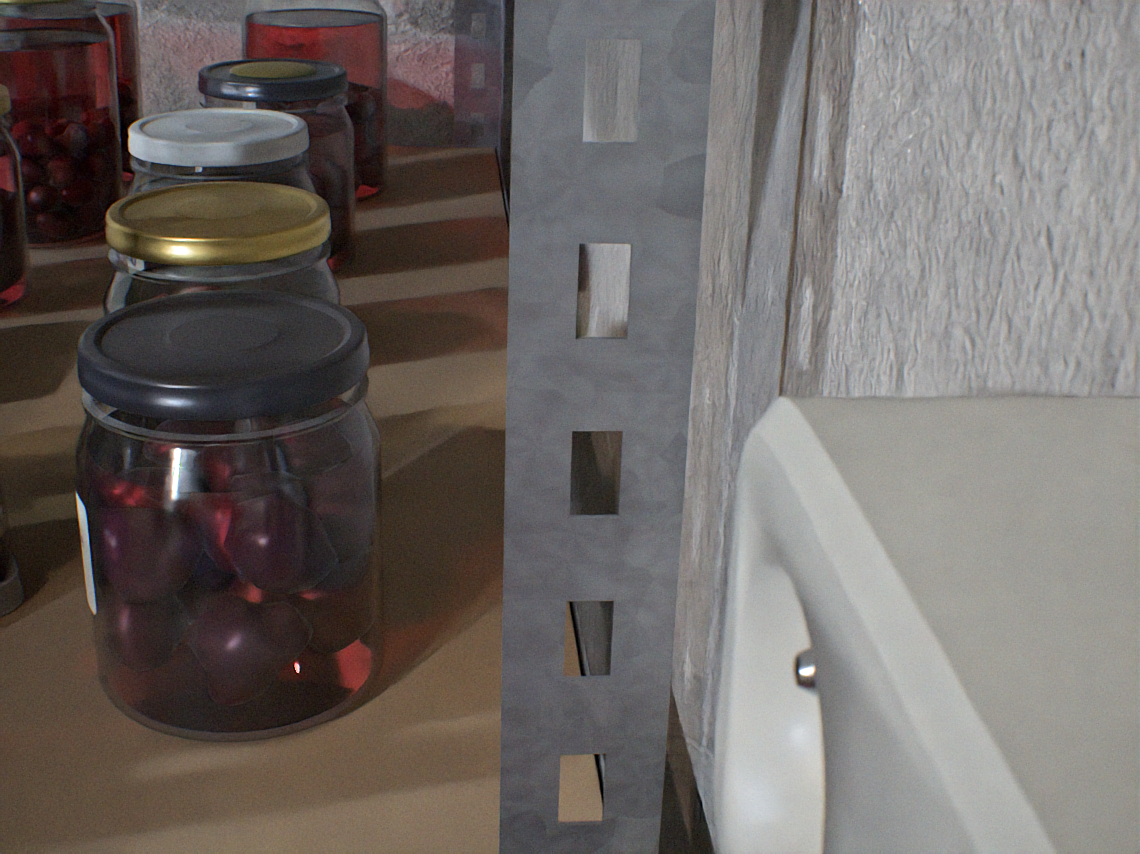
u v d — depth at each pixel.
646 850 0.340
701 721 0.447
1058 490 0.134
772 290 0.353
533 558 0.309
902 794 0.106
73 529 0.555
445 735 0.444
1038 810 0.090
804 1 0.320
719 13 0.416
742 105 0.386
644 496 0.306
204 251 0.521
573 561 0.310
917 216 0.245
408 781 0.423
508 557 0.309
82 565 0.530
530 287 0.287
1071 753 0.096
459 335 0.769
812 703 0.168
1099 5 0.175
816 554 0.131
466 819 0.408
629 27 0.270
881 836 0.111
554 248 0.285
